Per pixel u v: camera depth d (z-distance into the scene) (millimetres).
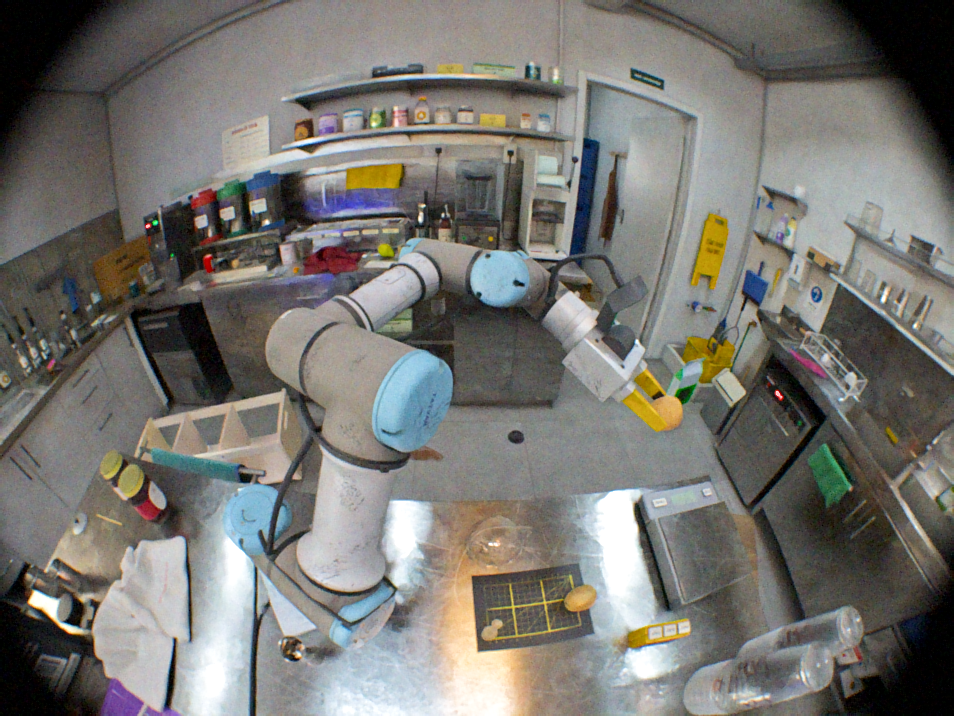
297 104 1272
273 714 217
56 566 181
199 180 1455
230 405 1432
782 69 725
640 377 434
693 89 1197
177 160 1302
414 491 1559
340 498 235
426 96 1387
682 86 1203
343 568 243
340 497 235
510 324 1668
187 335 1517
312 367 238
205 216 1392
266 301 1506
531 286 367
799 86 693
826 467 781
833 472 733
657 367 2476
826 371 1008
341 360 228
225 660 264
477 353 1770
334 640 231
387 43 1129
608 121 2782
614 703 267
